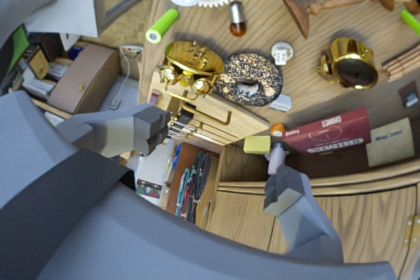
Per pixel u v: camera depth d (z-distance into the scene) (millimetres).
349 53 97
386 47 72
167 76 176
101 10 254
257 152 456
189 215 515
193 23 169
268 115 343
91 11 225
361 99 185
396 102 129
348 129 195
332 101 228
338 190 159
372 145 237
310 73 194
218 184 494
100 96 1052
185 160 718
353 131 193
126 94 1290
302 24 91
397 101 125
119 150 59
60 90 691
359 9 61
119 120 51
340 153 356
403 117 138
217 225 409
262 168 604
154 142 65
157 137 69
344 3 58
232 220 360
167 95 322
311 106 265
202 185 524
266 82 205
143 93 366
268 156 562
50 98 647
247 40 179
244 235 300
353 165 302
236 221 345
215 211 449
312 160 452
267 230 252
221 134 463
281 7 116
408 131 127
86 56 812
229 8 131
